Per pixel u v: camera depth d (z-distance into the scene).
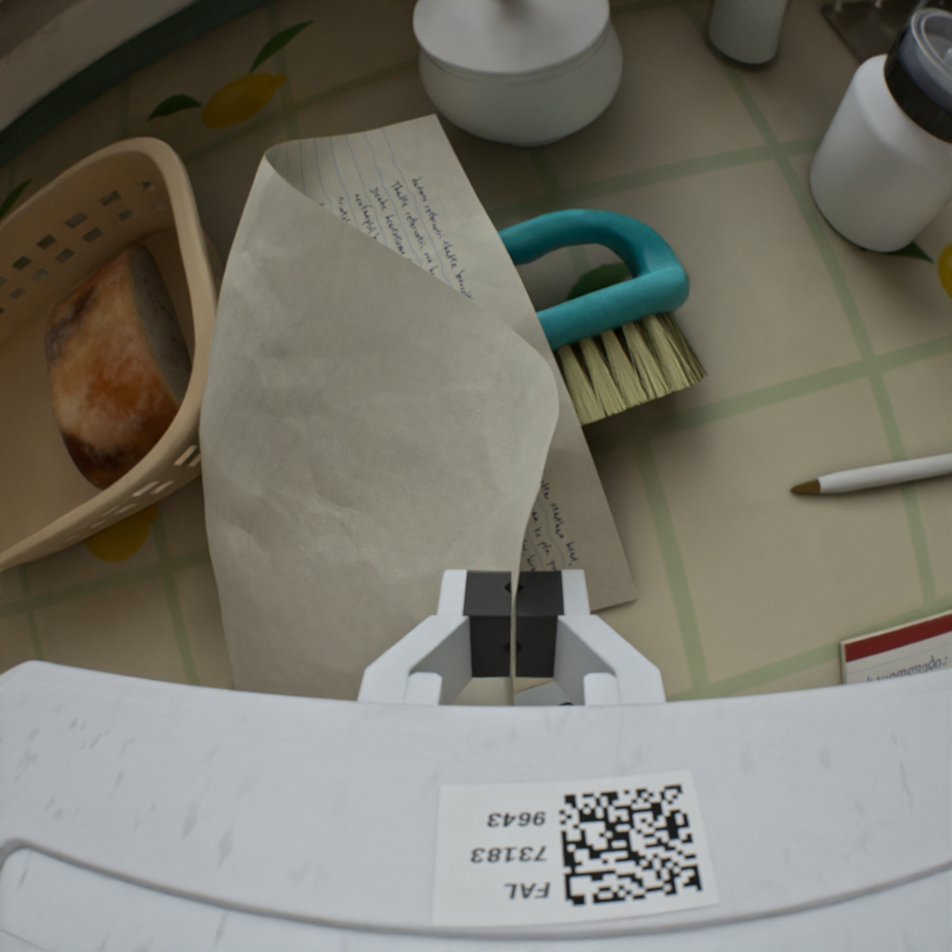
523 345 0.161
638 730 0.085
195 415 0.211
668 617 0.239
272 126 0.297
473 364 0.171
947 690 0.080
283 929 0.063
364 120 0.285
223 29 0.316
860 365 0.227
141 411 0.257
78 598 0.300
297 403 0.185
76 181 0.245
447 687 0.124
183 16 0.310
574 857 0.069
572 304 0.206
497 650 0.129
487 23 0.195
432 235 0.225
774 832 0.067
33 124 0.345
